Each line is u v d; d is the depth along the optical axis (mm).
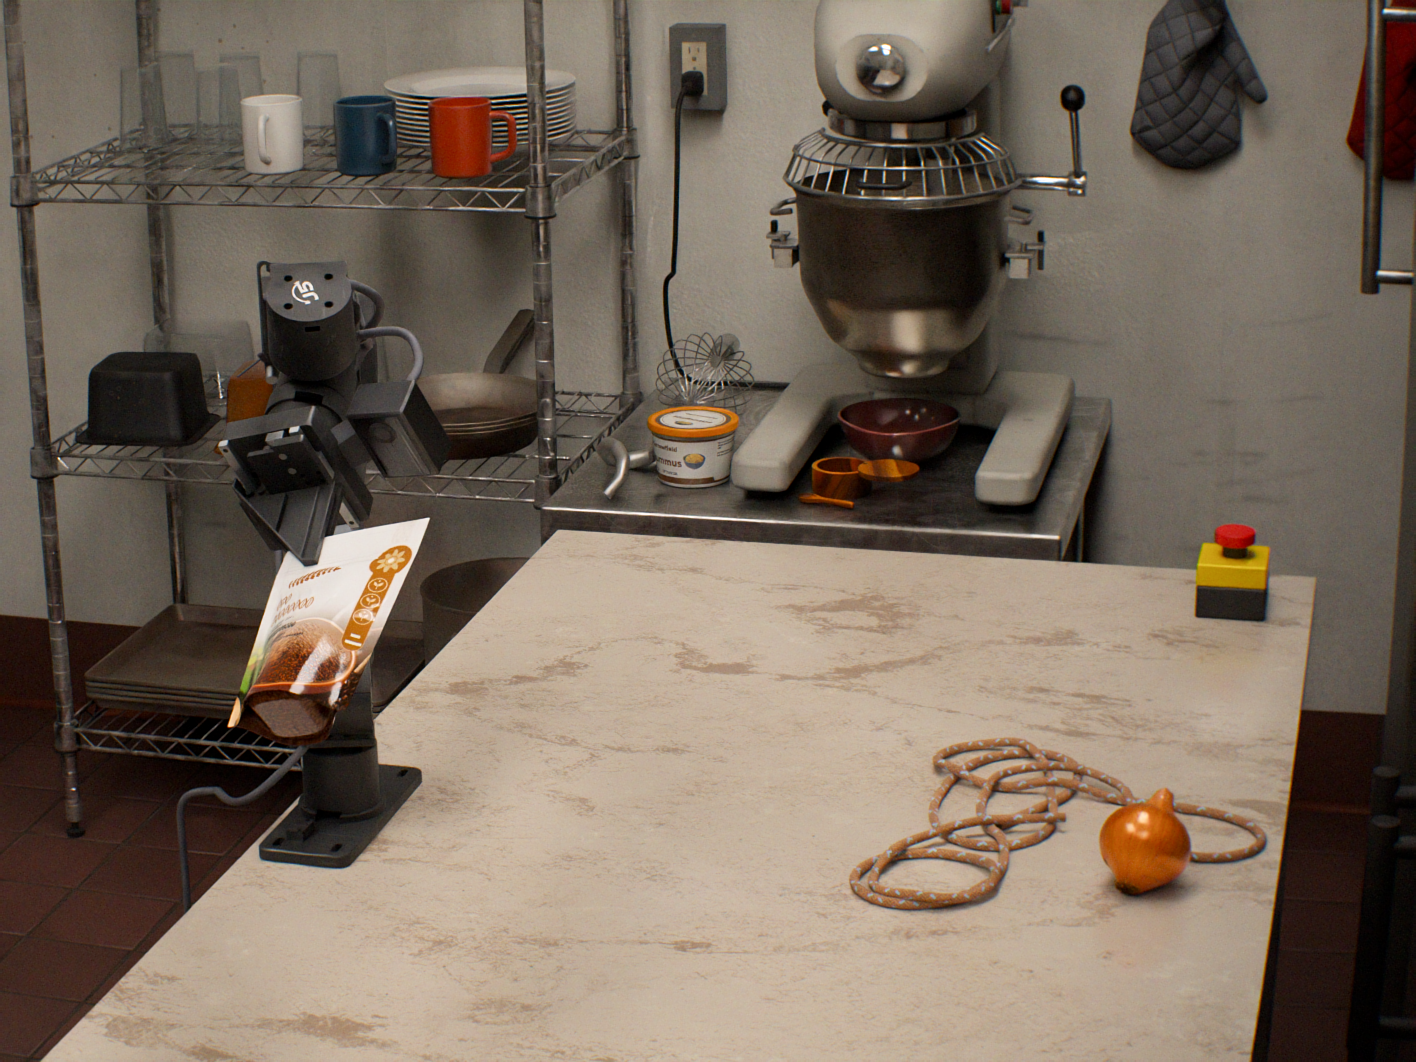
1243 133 3710
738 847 2188
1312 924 3574
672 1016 1920
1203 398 3829
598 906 2097
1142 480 3889
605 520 3461
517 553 4223
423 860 2191
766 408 3874
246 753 4342
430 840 2227
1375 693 3860
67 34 4222
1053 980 1937
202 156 4208
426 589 3996
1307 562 3842
